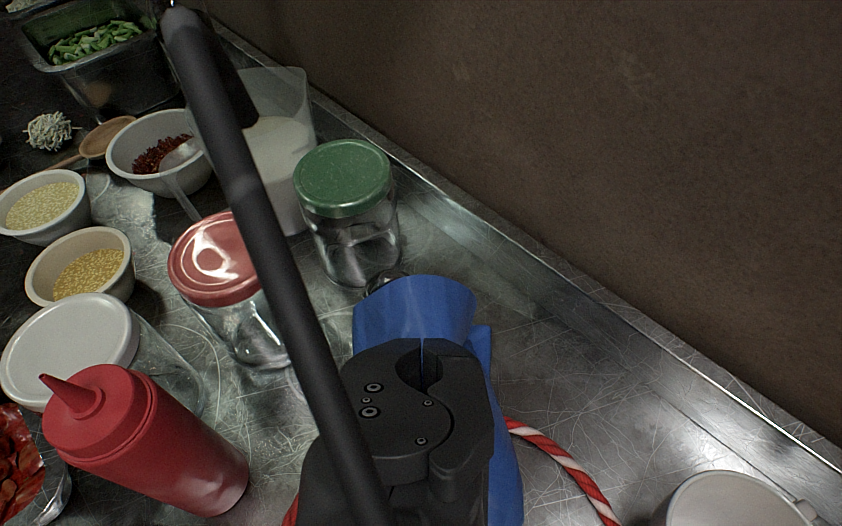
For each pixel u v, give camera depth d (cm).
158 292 49.5
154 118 58.1
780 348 33.5
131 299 49.2
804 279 29.2
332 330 45.9
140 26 70.0
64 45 67.6
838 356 30.6
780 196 27.4
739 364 37.1
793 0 21.9
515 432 38.7
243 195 6.2
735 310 34.4
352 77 55.1
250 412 41.5
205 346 45.6
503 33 35.3
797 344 32.3
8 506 36.5
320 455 17.2
